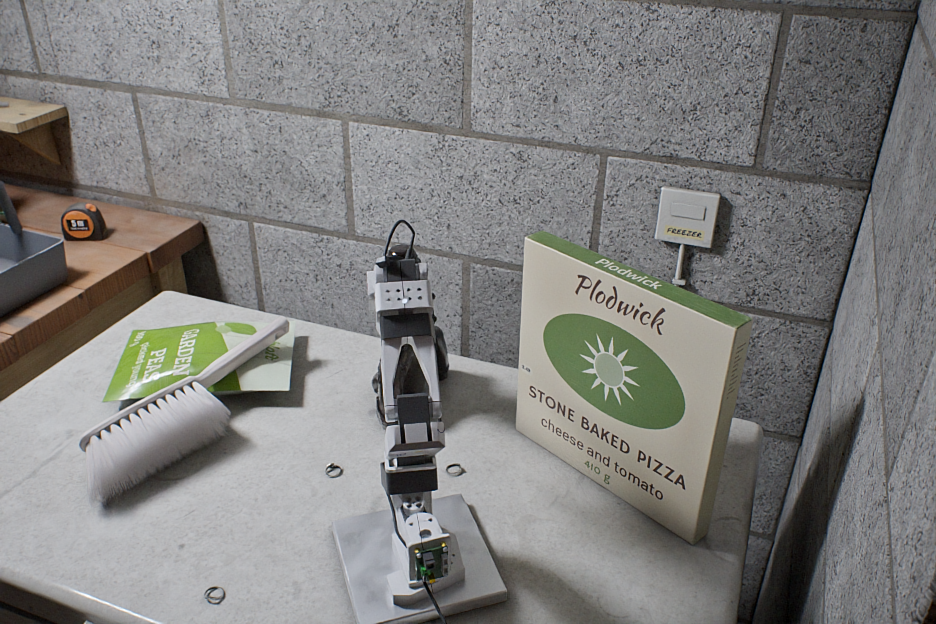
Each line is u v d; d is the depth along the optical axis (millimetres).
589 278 926
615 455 995
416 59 1320
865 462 748
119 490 1025
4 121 1554
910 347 655
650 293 867
